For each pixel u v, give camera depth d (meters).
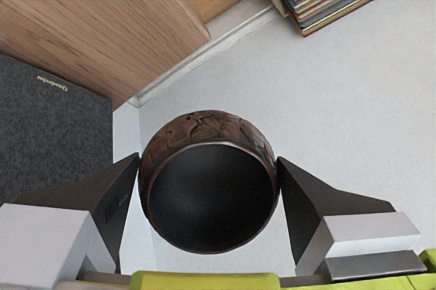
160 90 0.834
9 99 0.161
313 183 0.103
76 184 0.092
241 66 0.679
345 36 0.531
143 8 0.187
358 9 0.532
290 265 0.445
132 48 0.221
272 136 0.558
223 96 0.678
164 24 0.207
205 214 0.169
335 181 0.452
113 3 0.175
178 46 0.234
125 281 0.069
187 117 0.125
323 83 0.529
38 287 0.052
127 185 0.114
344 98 0.491
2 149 0.143
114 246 0.095
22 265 0.055
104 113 0.244
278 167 0.133
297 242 0.098
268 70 0.624
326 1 0.482
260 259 0.481
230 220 0.162
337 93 0.503
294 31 0.618
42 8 0.160
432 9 0.435
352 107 0.476
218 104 0.679
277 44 0.635
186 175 0.166
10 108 0.159
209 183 0.171
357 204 0.085
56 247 0.061
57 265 0.057
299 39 0.601
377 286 0.065
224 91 0.682
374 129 0.438
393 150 0.407
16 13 0.156
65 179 0.175
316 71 0.547
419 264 0.070
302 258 0.092
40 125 0.176
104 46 0.209
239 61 0.689
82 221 0.070
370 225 0.073
